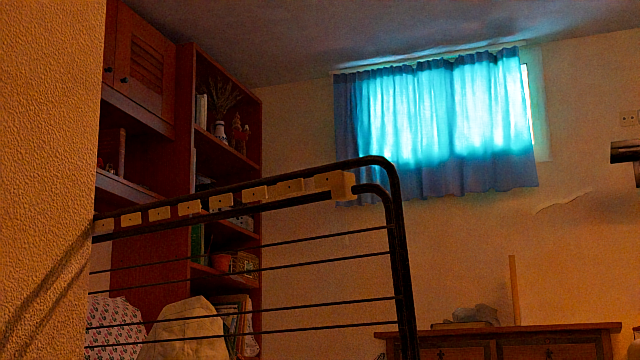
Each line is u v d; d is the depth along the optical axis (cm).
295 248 432.9
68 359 111.5
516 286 350.8
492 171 394.5
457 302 396.0
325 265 424.5
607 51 403.5
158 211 113.2
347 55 425.5
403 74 426.6
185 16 379.1
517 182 391.1
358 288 415.1
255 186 103.8
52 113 113.9
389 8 375.1
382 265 413.9
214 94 425.7
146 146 376.7
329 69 443.2
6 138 104.2
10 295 101.7
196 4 367.8
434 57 426.1
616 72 399.2
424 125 414.2
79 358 113.9
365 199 416.1
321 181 97.5
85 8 124.8
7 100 105.2
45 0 115.3
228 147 409.7
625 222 379.3
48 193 111.1
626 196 382.2
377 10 376.8
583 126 397.7
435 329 359.1
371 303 410.6
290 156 448.6
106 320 323.9
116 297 360.7
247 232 421.5
